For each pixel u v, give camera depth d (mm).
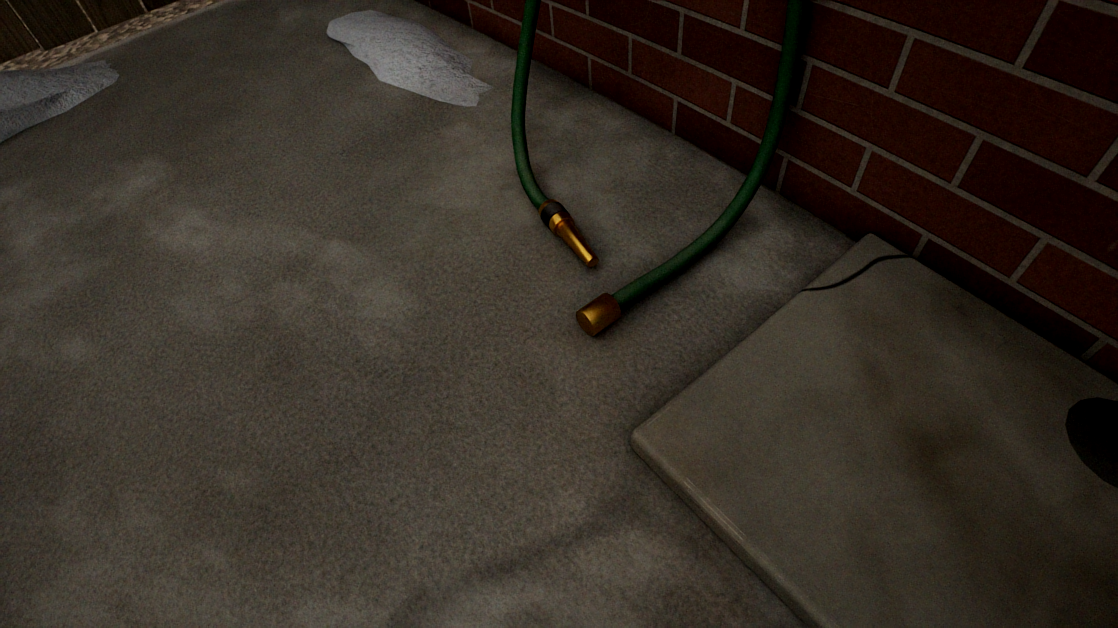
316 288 719
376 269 732
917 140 555
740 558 465
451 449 557
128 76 1261
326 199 842
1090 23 386
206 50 1305
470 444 559
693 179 798
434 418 581
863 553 424
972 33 459
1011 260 535
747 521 452
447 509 516
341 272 734
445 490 529
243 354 657
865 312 579
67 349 687
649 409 568
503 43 1133
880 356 542
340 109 1023
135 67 1294
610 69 907
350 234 783
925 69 510
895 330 560
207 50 1304
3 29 1266
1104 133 415
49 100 1164
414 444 563
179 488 547
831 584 412
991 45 451
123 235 838
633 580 462
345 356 643
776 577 423
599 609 449
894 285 599
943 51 487
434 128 944
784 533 442
